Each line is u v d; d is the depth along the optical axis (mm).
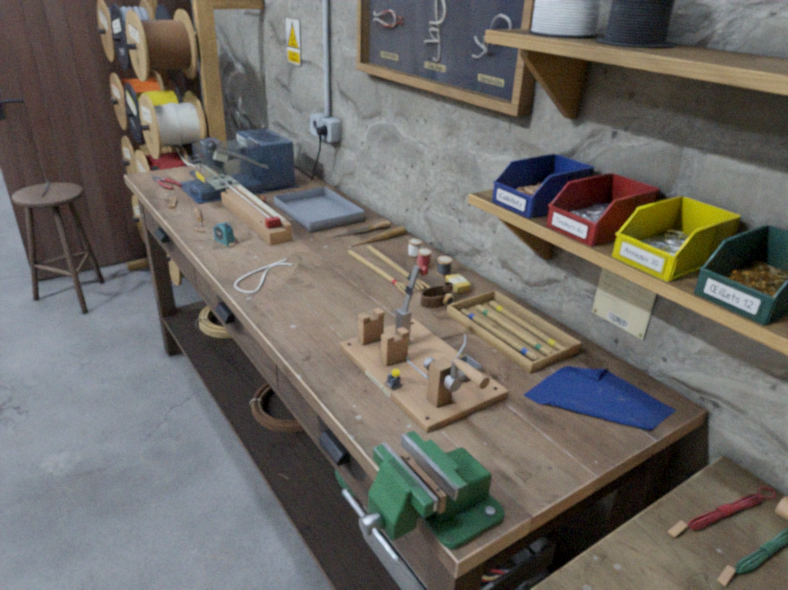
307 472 1962
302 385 1317
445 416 1202
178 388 2663
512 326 1545
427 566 1099
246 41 2841
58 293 3358
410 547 1140
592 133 1359
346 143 2294
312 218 2140
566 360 1426
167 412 2520
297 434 2117
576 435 1197
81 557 1903
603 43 1087
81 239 3290
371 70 1943
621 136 1299
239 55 2954
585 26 1157
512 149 1578
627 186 1288
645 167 1270
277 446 2061
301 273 1770
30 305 3233
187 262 2081
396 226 2115
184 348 2554
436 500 879
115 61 3230
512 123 1555
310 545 1718
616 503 1468
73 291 3384
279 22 2508
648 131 1243
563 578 1004
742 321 949
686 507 1148
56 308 3217
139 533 1990
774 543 1058
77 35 3079
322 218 2143
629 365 1418
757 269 1052
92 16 3083
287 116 2671
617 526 1484
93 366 2780
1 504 2072
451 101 1731
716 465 1250
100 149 3368
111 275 3568
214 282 1718
